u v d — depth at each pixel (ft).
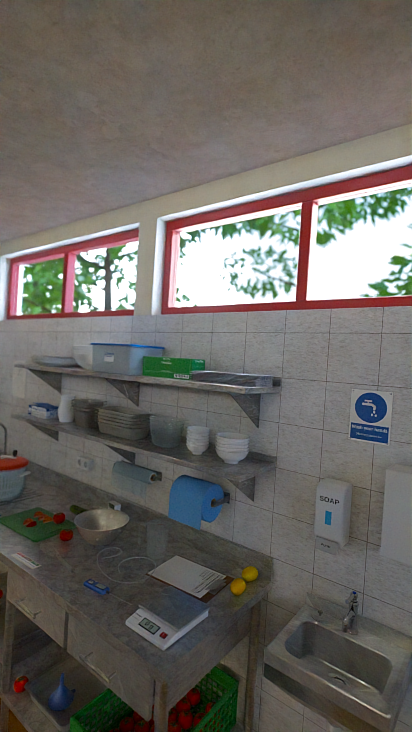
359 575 4.962
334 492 4.858
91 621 4.605
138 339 7.587
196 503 5.798
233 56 3.904
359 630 4.857
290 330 5.636
